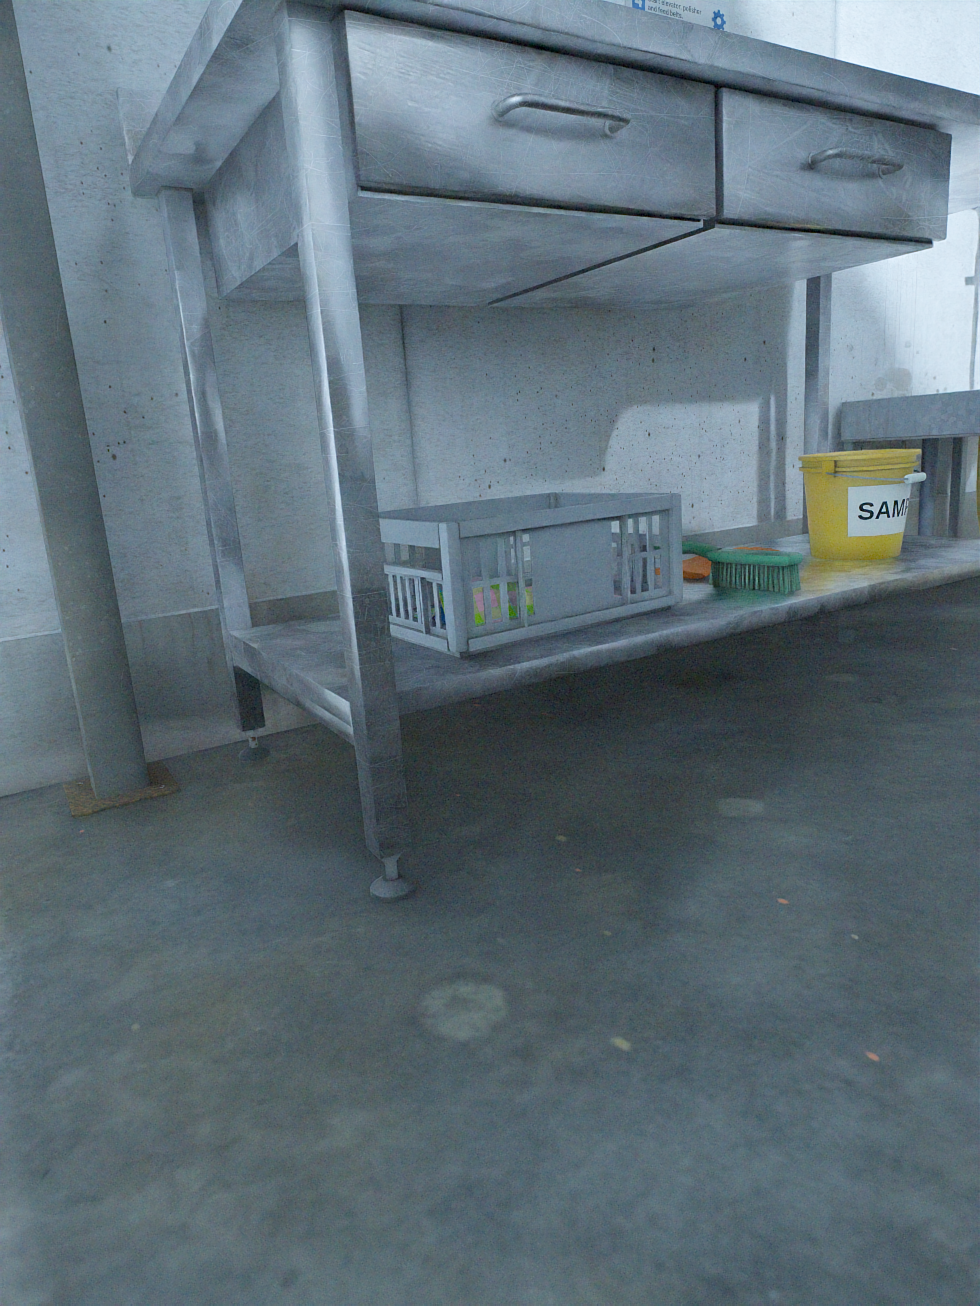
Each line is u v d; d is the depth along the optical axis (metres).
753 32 1.811
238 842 1.086
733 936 0.809
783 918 0.832
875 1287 0.473
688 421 1.898
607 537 1.151
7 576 1.257
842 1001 0.707
